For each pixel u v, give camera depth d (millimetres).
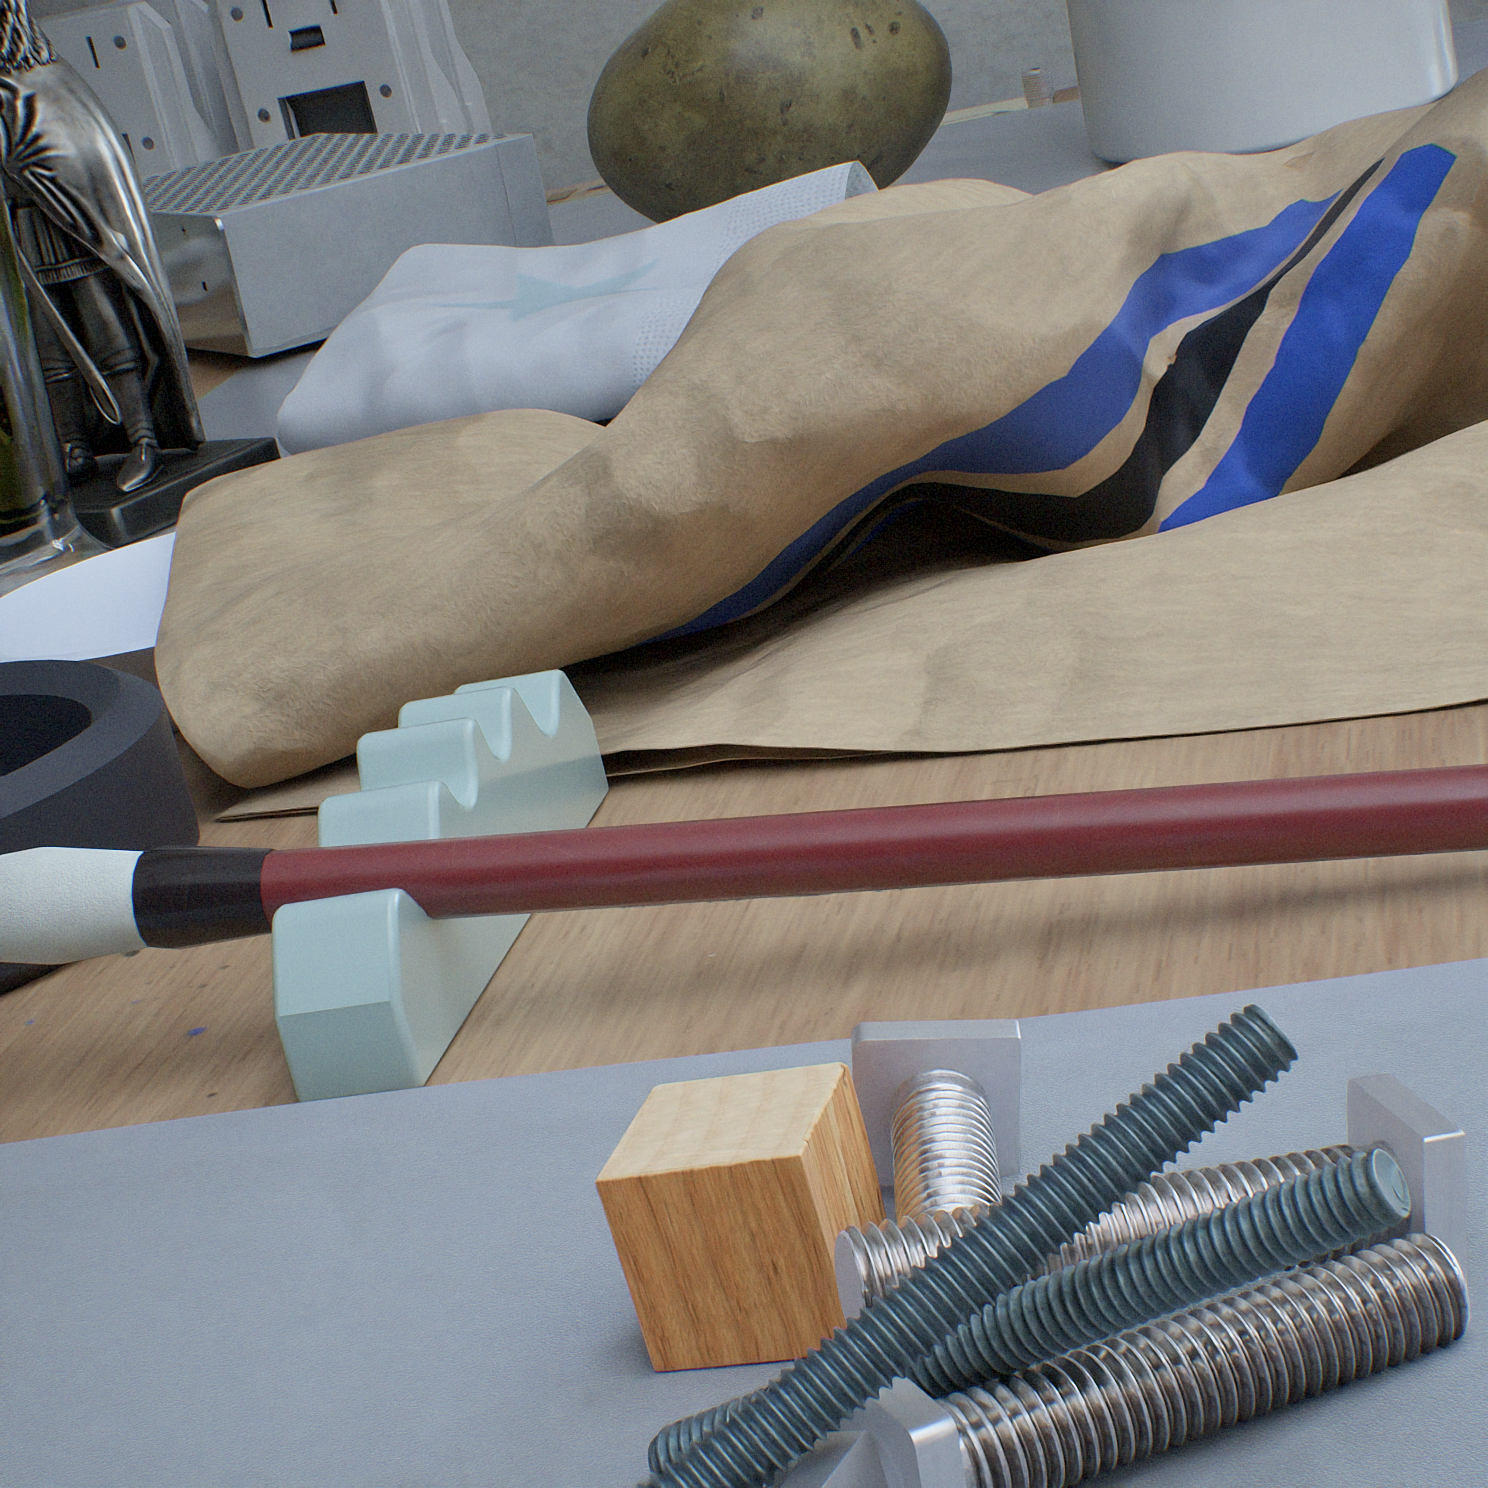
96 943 414
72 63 1256
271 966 452
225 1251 362
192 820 500
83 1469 321
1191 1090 264
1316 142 564
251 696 515
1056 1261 287
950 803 395
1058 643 481
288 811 514
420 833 416
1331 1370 281
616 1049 397
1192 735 456
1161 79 869
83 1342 348
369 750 436
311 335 908
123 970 464
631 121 880
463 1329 331
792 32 873
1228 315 525
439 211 925
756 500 502
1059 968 390
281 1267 355
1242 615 476
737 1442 259
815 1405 259
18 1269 370
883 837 393
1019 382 501
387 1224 359
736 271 524
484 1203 358
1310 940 381
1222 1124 337
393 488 595
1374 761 431
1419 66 868
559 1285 336
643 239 786
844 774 474
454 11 1501
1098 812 388
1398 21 862
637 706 521
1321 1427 279
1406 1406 279
